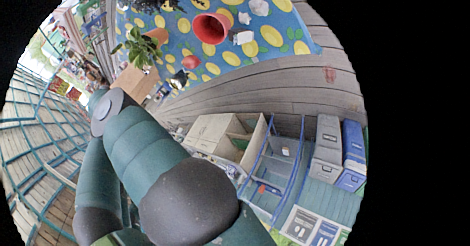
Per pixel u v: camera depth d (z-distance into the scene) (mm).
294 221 671
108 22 925
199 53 415
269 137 1180
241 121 1821
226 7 153
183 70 572
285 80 716
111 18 828
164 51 505
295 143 868
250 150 1293
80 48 866
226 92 1559
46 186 841
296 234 553
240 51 292
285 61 552
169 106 3659
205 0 153
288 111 987
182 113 3544
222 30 245
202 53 406
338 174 263
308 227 468
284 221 817
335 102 280
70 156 2222
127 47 326
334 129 358
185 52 449
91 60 3061
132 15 281
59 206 863
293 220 689
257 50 243
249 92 1251
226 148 1796
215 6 165
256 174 1507
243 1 102
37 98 1280
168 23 307
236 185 1645
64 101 3940
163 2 111
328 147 405
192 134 2465
